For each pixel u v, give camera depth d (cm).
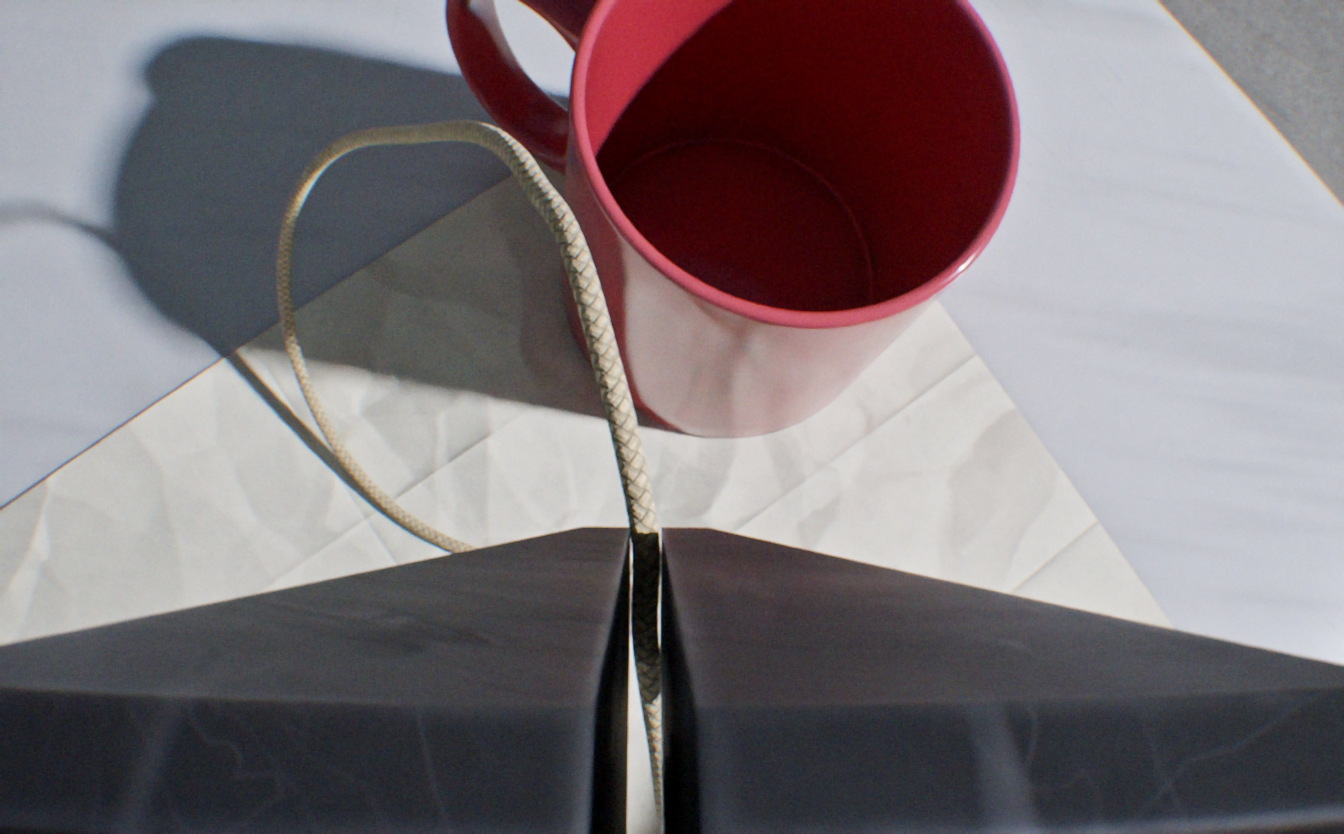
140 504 26.7
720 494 28.8
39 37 28.6
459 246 29.0
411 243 28.9
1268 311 32.1
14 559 26.0
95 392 27.1
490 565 7.9
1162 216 32.2
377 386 28.1
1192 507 30.5
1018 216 31.4
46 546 26.2
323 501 27.4
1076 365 30.8
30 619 25.8
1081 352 30.9
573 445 28.5
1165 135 32.7
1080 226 31.6
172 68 28.9
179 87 28.9
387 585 6.6
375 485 27.3
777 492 29.0
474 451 28.1
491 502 27.9
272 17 29.6
